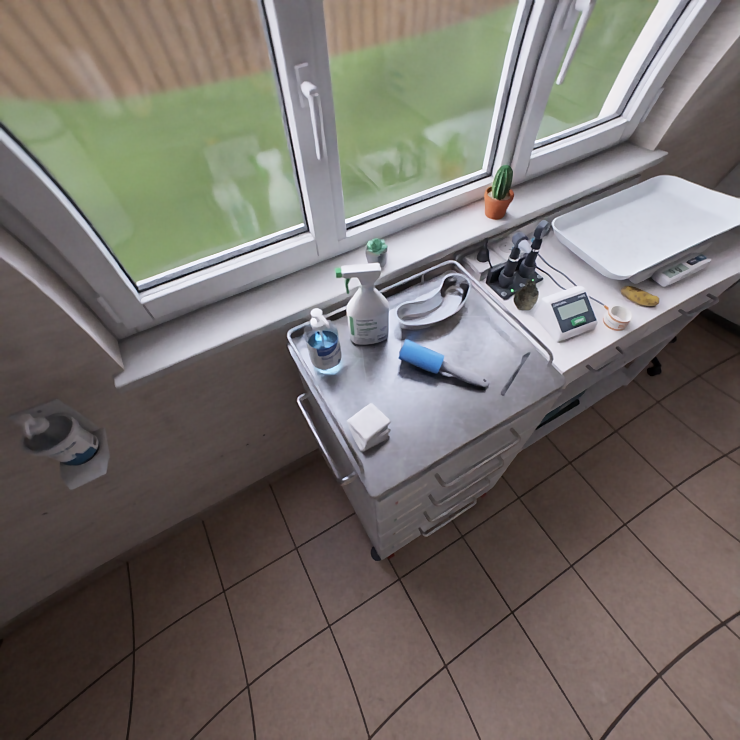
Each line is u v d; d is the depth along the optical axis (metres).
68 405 0.889
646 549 1.538
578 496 1.657
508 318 1.119
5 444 0.889
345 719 1.281
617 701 1.316
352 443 0.849
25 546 1.182
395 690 1.311
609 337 1.070
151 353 0.924
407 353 0.915
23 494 1.025
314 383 0.887
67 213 0.692
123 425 1.021
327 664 1.352
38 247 0.729
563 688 1.319
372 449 0.840
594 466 1.730
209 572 1.523
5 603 1.343
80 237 0.726
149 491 1.298
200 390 1.077
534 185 1.293
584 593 1.455
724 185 1.870
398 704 1.294
